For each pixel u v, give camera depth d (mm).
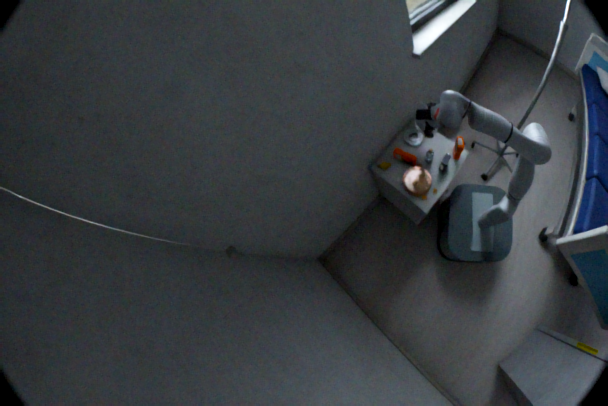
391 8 351
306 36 332
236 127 407
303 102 467
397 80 616
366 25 373
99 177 247
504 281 737
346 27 356
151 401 117
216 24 222
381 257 1279
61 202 190
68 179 189
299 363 432
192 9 175
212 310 410
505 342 547
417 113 524
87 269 200
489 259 682
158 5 134
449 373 694
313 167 677
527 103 798
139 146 284
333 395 365
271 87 387
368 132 738
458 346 758
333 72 447
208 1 179
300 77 408
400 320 1055
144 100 238
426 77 720
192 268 478
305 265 1144
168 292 348
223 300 470
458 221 845
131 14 115
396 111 761
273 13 257
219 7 198
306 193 758
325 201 896
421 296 1045
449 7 486
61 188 181
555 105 552
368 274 1285
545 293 468
